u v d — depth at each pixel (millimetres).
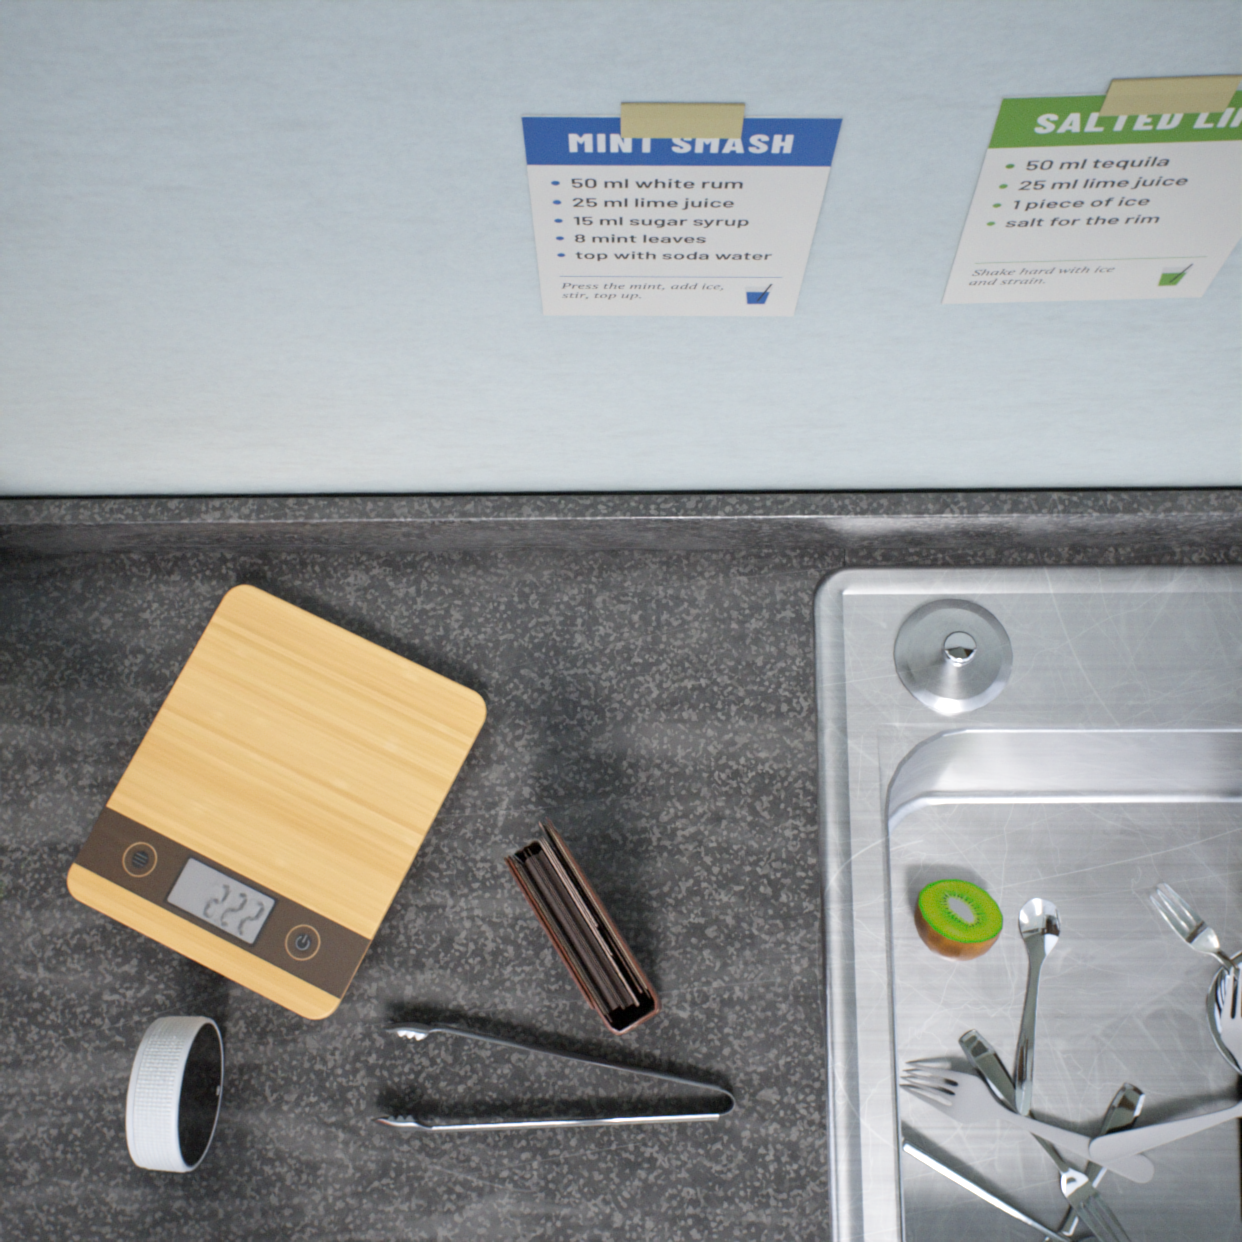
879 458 807
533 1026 837
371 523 853
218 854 845
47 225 568
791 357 682
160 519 853
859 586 890
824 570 897
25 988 851
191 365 692
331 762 856
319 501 853
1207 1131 973
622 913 851
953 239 577
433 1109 828
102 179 537
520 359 685
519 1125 809
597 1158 819
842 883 848
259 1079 835
